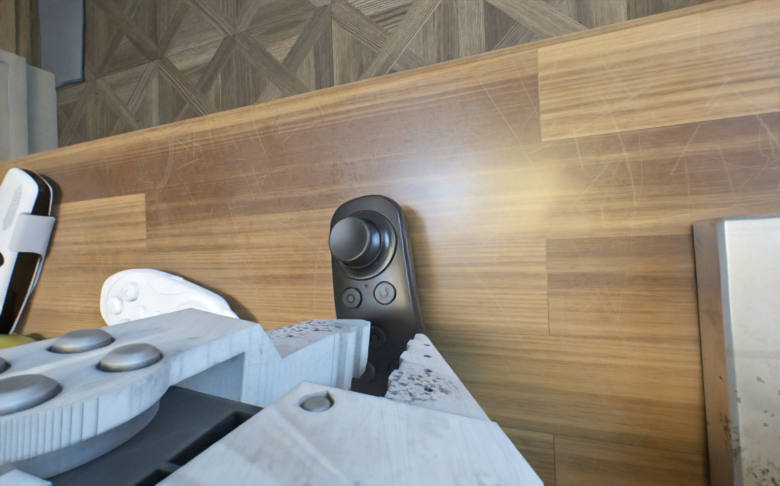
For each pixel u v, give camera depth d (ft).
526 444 0.446
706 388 0.372
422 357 0.260
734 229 0.328
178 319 0.180
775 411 0.318
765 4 0.363
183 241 0.662
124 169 0.723
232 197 0.619
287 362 0.219
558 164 0.432
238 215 0.614
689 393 0.386
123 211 0.724
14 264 0.775
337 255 0.394
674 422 0.390
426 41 3.520
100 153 0.750
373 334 0.408
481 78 0.465
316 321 0.330
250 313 0.605
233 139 0.618
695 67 0.383
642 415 0.401
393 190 0.510
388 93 0.513
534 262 0.442
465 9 3.381
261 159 0.596
